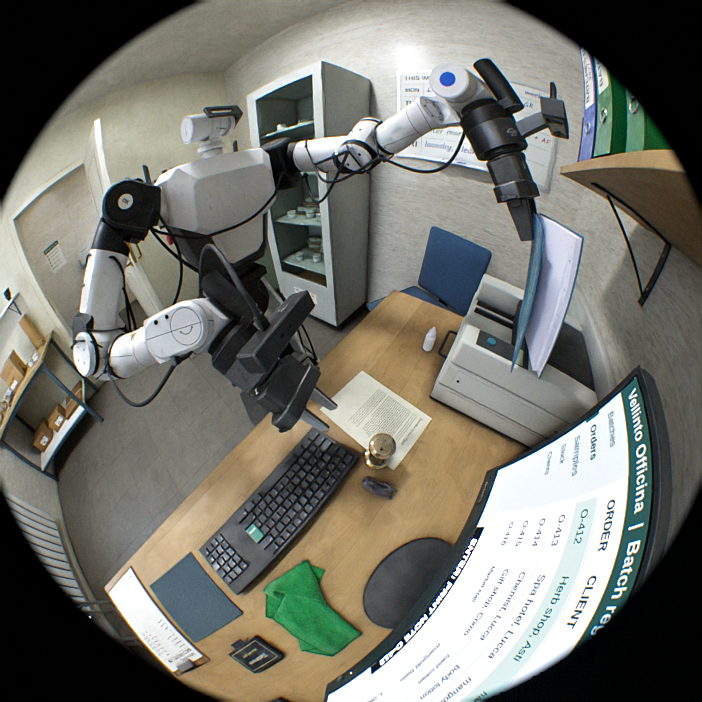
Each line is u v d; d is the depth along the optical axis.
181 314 0.218
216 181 0.291
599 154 0.078
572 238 0.129
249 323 0.277
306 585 0.243
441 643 0.068
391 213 1.296
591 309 0.433
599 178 0.121
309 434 0.480
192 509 0.337
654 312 0.143
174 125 0.896
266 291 0.642
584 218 0.506
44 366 0.505
